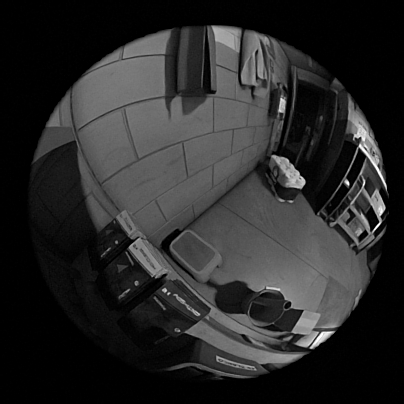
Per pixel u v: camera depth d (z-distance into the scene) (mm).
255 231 792
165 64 129
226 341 108
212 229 816
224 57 182
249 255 674
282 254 649
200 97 322
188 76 162
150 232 556
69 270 103
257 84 387
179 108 305
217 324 298
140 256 207
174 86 224
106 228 247
